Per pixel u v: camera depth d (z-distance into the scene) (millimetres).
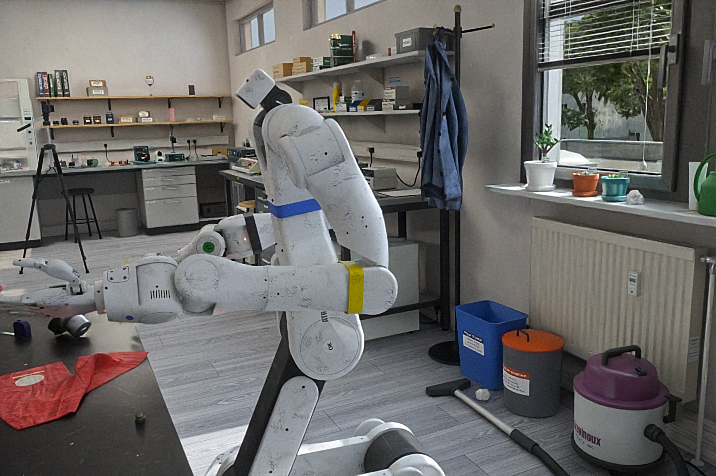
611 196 2279
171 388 2912
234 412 2656
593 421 2089
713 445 2150
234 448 2367
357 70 4251
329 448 1512
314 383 1327
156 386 1198
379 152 4138
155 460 938
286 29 5606
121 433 1022
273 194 1238
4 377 1258
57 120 6801
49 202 6895
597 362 2137
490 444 2339
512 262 3092
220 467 1456
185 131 7419
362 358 3198
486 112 3146
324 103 5006
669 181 2219
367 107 3856
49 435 1023
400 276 3415
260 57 6381
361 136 4468
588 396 2086
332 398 2758
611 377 2057
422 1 3560
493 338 2711
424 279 3889
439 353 3180
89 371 1226
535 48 2752
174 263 1022
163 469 913
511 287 3121
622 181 2258
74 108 6856
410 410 2625
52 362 1335
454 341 3346
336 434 2447
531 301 2837
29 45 6572
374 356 3219
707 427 2164
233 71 7375
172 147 7024
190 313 1050
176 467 918
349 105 4291
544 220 2693
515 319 2736
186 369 3128
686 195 2186
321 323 1270
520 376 2508
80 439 1007
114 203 7196
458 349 3186
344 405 2689
